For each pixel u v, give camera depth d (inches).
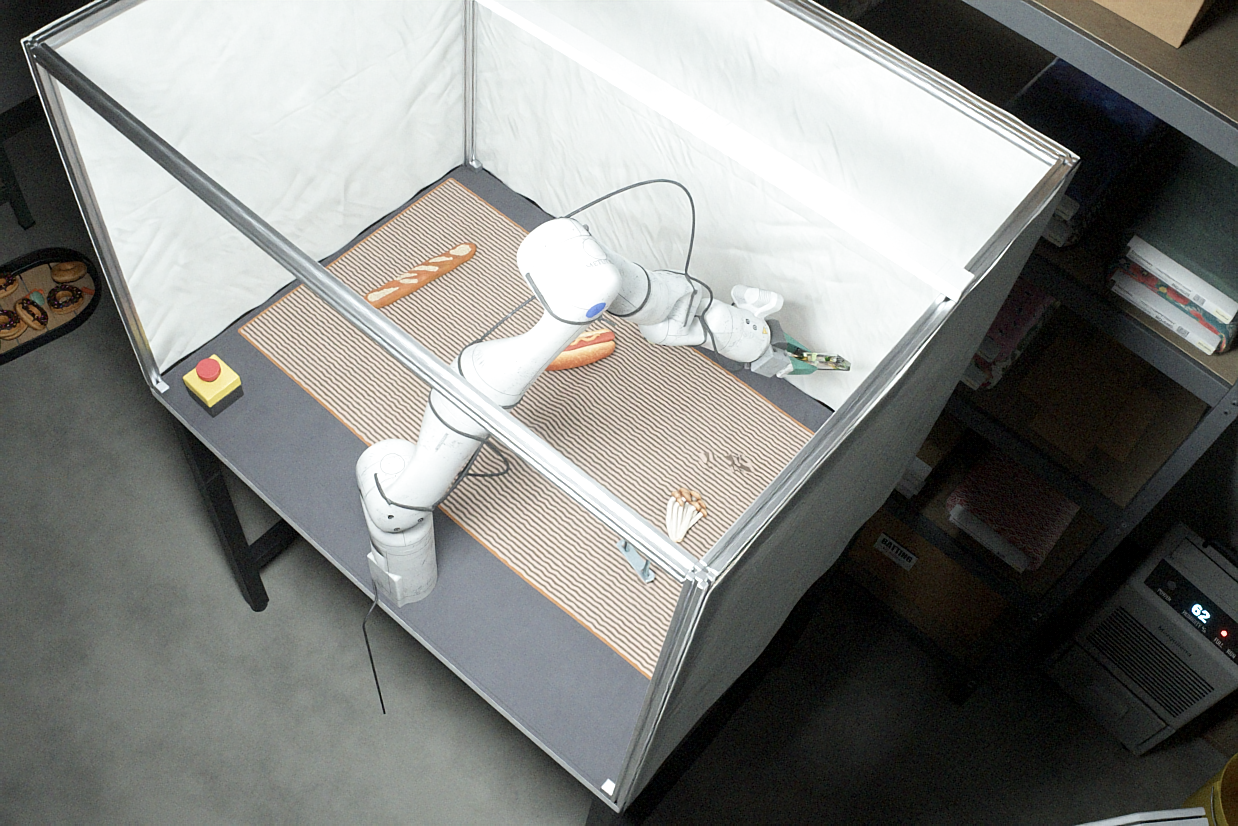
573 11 70.93
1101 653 97.15
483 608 66.85
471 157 87.81
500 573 68.34
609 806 63.22
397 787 93.31
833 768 98.70
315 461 71.35
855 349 73.22
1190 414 81.55
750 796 96.42
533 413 75.43
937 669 105.51
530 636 66.16
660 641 66.90
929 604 101.67
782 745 99.50
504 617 66.68
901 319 68.69
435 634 65.51
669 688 46.35
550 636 66.31
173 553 103.29
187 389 72.34
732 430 76.49
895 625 103.06
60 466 107.02
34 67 51.17
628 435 75.29
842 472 47.15
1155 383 82.93
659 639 66.96
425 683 99.12
